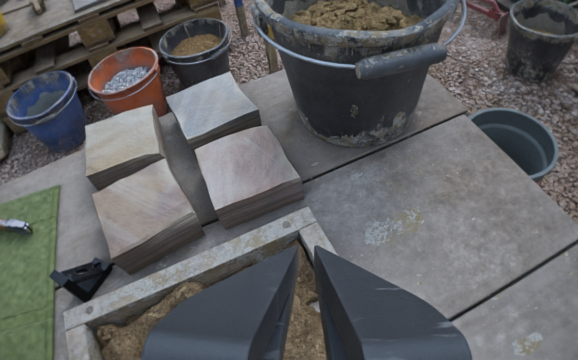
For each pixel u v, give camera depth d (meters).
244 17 2.084
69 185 0.550
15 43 1.595
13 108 1.640
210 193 0.451
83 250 0.479
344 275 0.107
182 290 0.385
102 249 0.477
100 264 0.457
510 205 0.447
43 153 1.795
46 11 1.730
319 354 0.335
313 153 0.531
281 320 0.117
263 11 0.406
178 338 0.070
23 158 1.799
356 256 0.434
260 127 0.507
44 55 1.792
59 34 1.650
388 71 0.370
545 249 0.408
